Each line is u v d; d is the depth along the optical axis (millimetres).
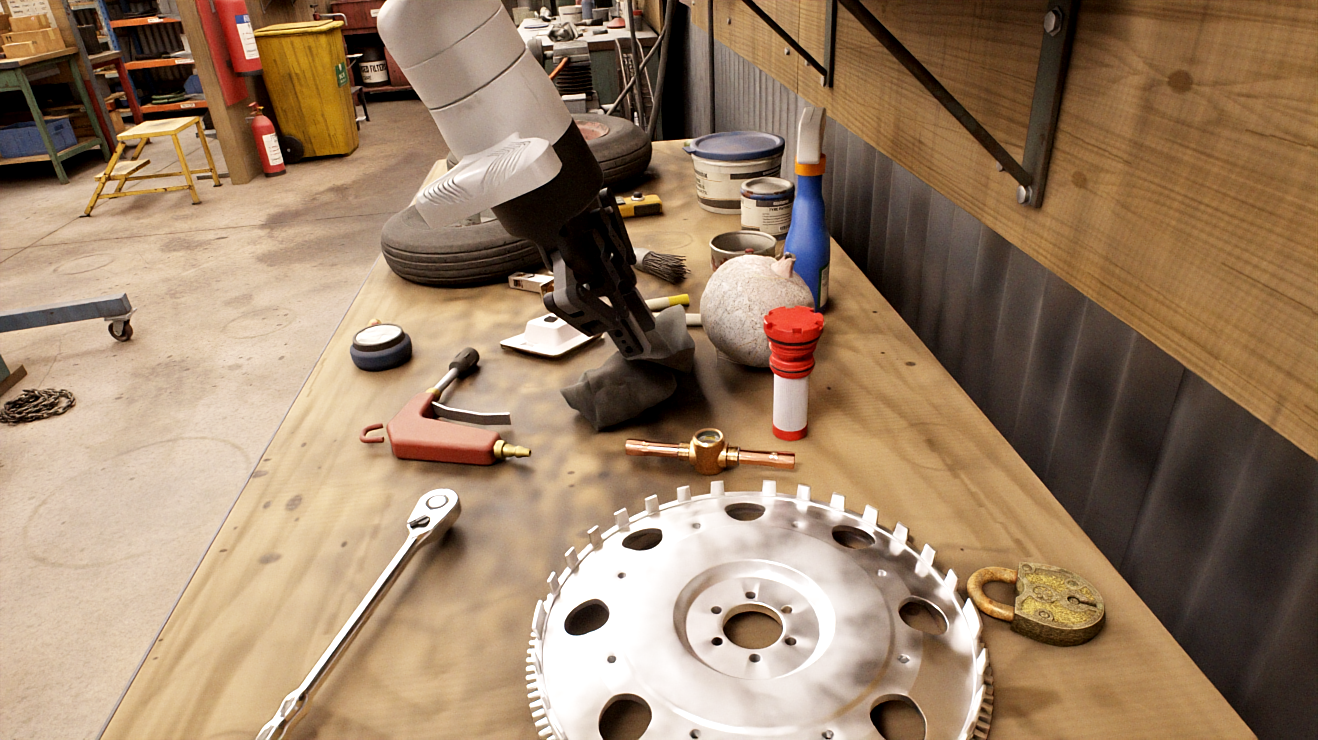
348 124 5702
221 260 3888
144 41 7807
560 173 471
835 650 457
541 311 975
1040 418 870
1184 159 447
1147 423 692
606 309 519
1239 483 590
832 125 1520
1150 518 687
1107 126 512
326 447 736
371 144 6026
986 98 667
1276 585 571
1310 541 537
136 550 1975
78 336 3179
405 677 497
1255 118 394
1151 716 440
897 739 439
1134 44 478
